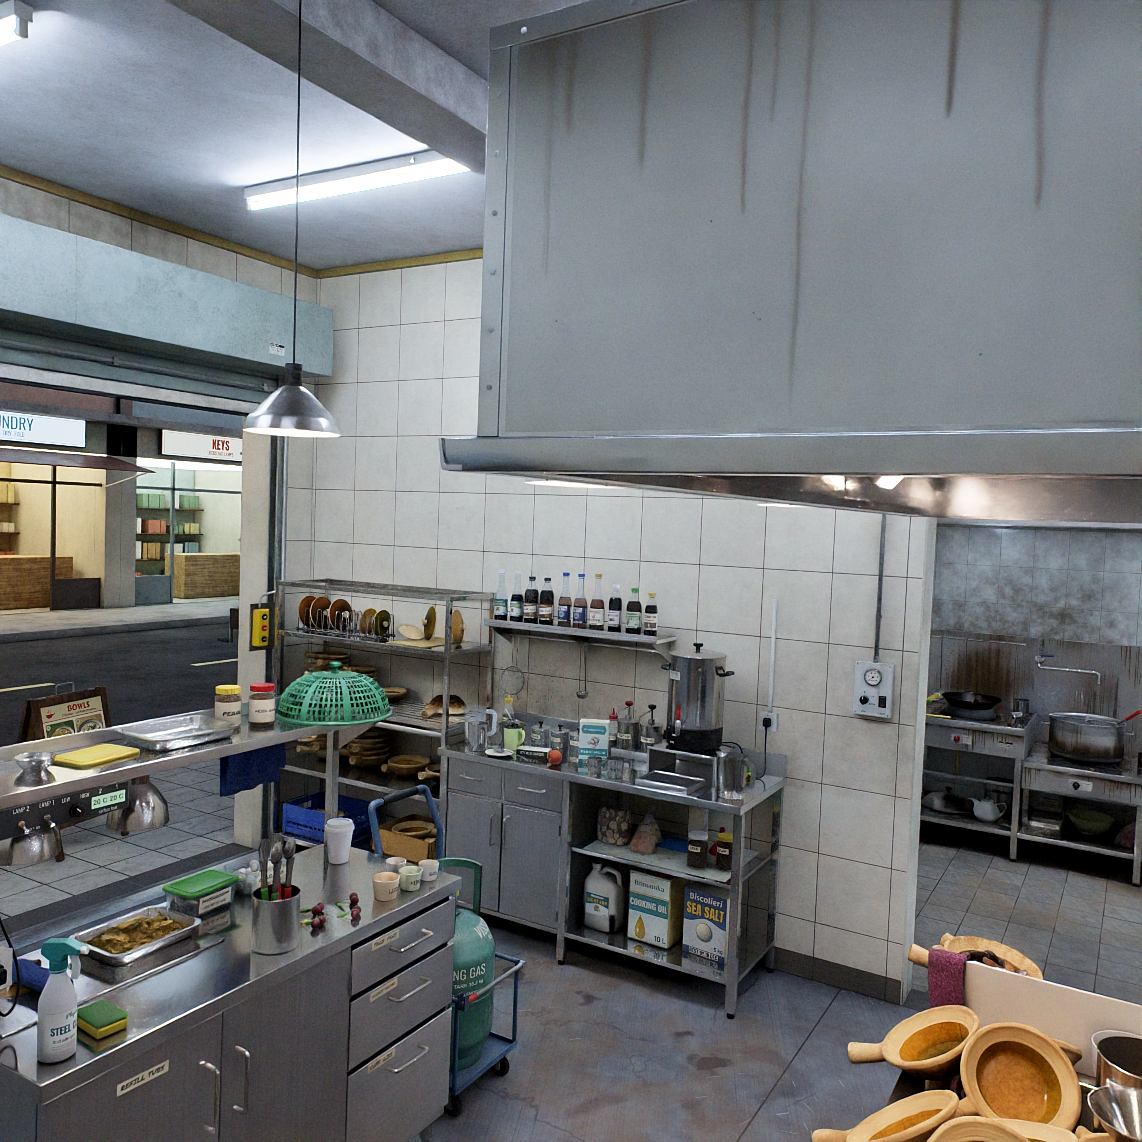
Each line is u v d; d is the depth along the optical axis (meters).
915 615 3.954
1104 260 0.706
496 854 4.418
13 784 2.105
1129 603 6.089
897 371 0.782
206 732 2.498
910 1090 2.126
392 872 2.923
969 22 0.749
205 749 2.460
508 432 0.978
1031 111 0.728
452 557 5.161
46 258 3.916
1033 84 0.727
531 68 0.953
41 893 4.839
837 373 0.807
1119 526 5.427
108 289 4.149
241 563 5.560
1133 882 5.527
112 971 2.282
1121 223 0.700
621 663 4.653
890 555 3.999
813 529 4.161
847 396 0.803
